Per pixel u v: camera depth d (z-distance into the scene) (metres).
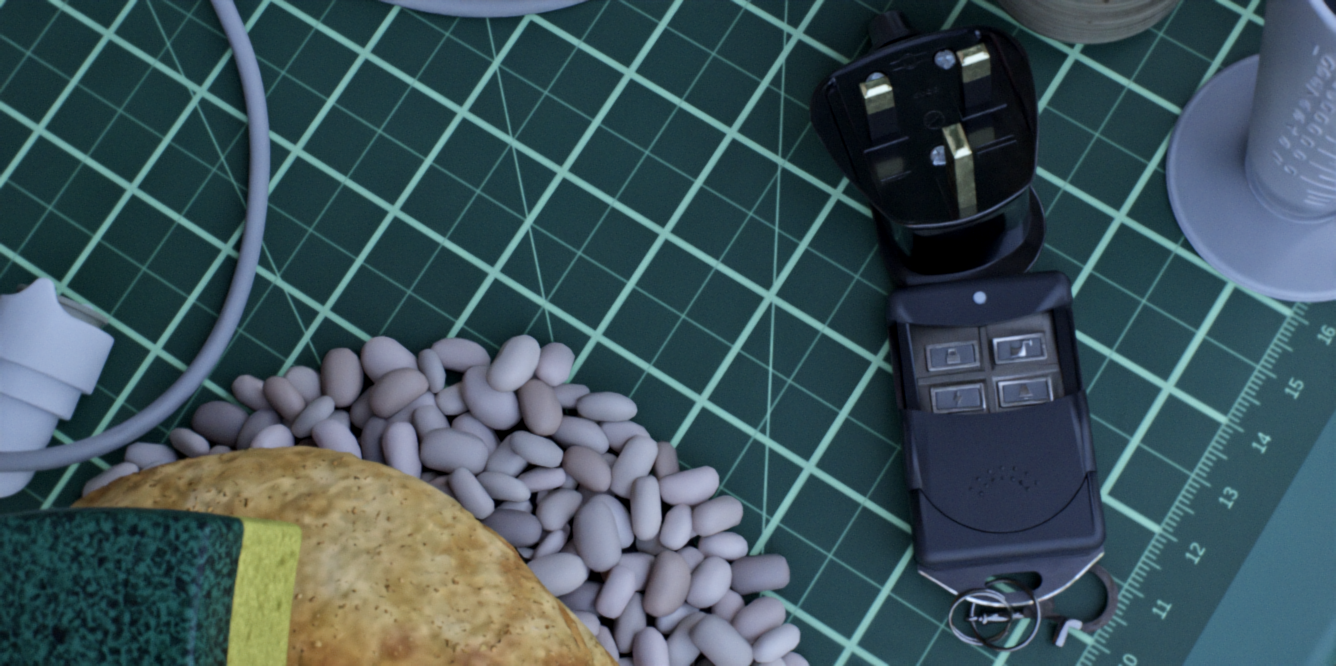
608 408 0.409
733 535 0.409
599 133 0.436
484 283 0.430
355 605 0.317
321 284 0.434
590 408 0.411
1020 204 0.403
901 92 0.412
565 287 0.428
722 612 0.403
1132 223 0.420
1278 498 0.404
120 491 0.342
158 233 0.440
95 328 0.418
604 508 0.399
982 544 0.394
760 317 0.423
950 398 0.404
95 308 0.437
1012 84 0.409
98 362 0.421
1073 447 0.397
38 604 0.292
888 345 0.419
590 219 0.431
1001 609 0.402
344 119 0.442
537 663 0.317
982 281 0.407
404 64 0.444
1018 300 0.405
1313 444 0.406
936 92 0.411
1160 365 0.413
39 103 0.450
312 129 0.442
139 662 0.286
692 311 0.425
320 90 0.444
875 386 0.417
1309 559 0.404
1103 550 0.400
